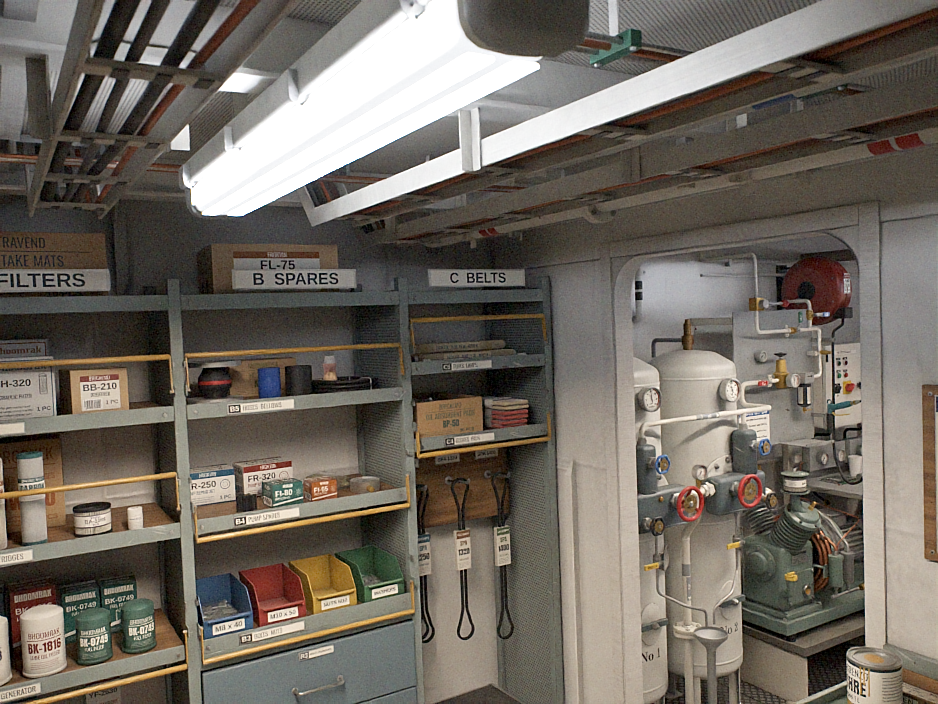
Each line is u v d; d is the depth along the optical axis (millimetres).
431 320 2711
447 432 2795
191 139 1953
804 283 4068
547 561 3027
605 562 2810
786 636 3684
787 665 3656
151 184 2155
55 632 2180
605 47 1153
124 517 2452
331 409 2986
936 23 803
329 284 2528
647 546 3177
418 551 2892
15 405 2121
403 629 2666
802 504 3681
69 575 2541
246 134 1300
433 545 3219
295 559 2924
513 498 3231
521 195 1918
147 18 719
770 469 4270
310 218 2117
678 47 1416
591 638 2902
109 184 1505
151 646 2321
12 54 1029
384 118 982
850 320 4607
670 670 3487
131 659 2247
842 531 3988
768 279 4236
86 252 2219
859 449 4304
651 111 1125
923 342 1809
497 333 3266
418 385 3172
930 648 1834
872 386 1912
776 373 3732
